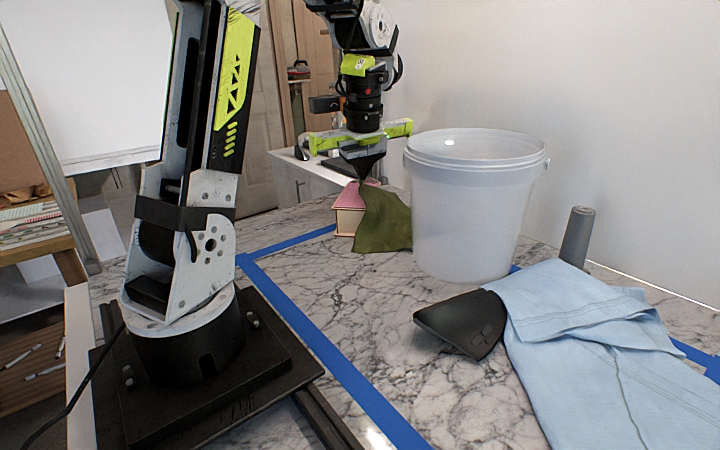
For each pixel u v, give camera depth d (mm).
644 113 453
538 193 597
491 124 628
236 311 350
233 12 292
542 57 530
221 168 312
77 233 562
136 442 281
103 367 368
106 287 540
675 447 297
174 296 292
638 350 390
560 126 538
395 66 574
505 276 533
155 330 294
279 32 2672
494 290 459
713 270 445
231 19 292
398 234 647
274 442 319
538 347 402
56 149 1396
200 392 319
